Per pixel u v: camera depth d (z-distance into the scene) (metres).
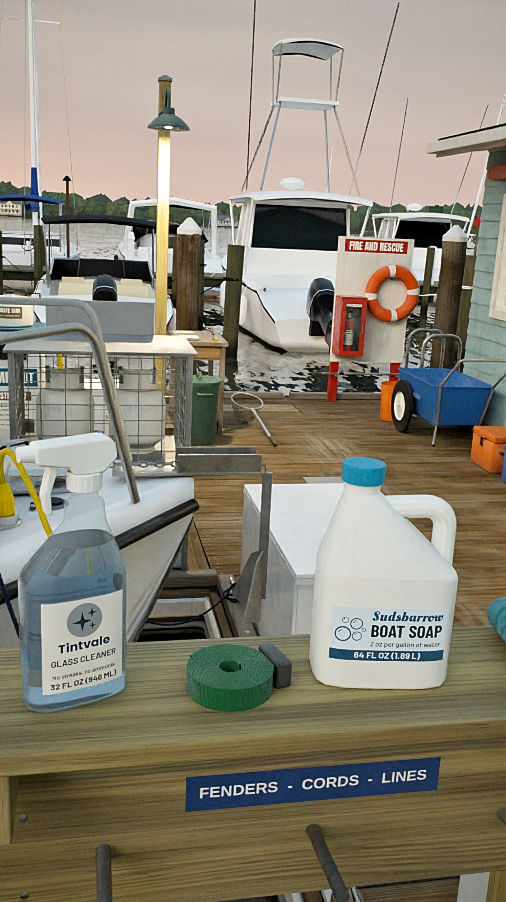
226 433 7.573
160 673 0.897
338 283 8.845
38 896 0.923
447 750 0.979
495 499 6.052
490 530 5.414
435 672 0.888
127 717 0.815
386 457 7.041
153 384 4.407
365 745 0.820
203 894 0.964
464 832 1.012
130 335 4.664
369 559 0.852
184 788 0.921
